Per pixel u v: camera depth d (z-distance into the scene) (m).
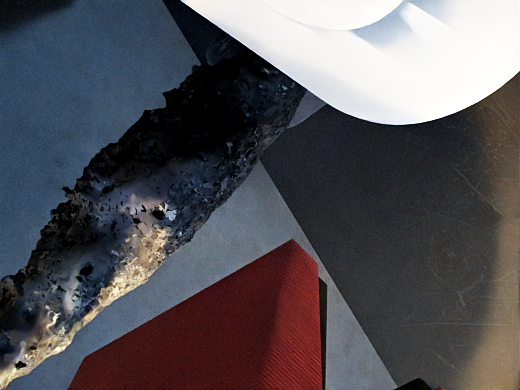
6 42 0.333
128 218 0.266
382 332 0.400
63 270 0.261
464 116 0.294
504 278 0.332
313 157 0.351
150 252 0.270
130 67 0.359
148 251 0.269
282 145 0.358
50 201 0.347
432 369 0.396
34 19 0.337
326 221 0.372
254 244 0.396
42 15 0.339
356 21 0.196
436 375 0.397
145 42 0.361
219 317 0.085
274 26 0.201
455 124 0.299
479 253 0.332
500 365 0.367
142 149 0.272
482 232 0.324
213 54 0.314
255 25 0.203
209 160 0.270
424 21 0.196
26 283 0.262
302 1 0.195
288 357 0.078
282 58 0.210
